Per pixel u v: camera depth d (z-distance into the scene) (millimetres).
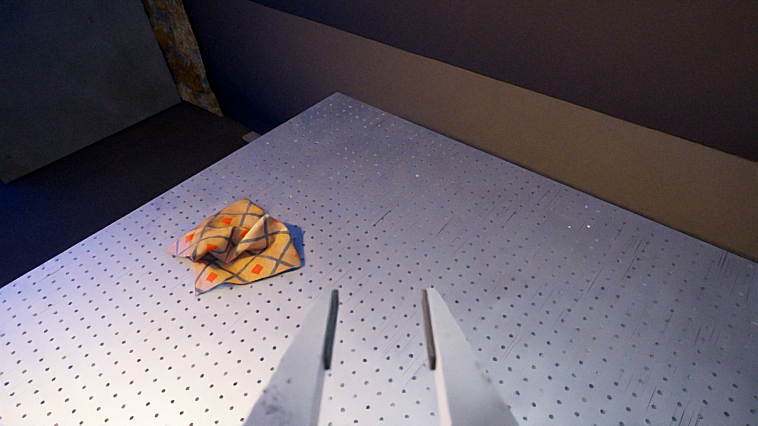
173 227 893
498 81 1256
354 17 1494
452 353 130
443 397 119
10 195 2243
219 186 981
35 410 635
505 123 1317
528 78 1185
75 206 2155
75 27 2227
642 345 659
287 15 1731
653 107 1014
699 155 1005
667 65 949
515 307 717
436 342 134
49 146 2372
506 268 775
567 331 681
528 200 897
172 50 2564
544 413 596
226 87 2453
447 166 990
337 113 1177
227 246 792
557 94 1155
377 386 634
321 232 862
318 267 799
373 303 737
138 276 805
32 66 2164
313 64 1795
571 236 821
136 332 720
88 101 2419
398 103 1583
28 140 2287
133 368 674
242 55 2139
